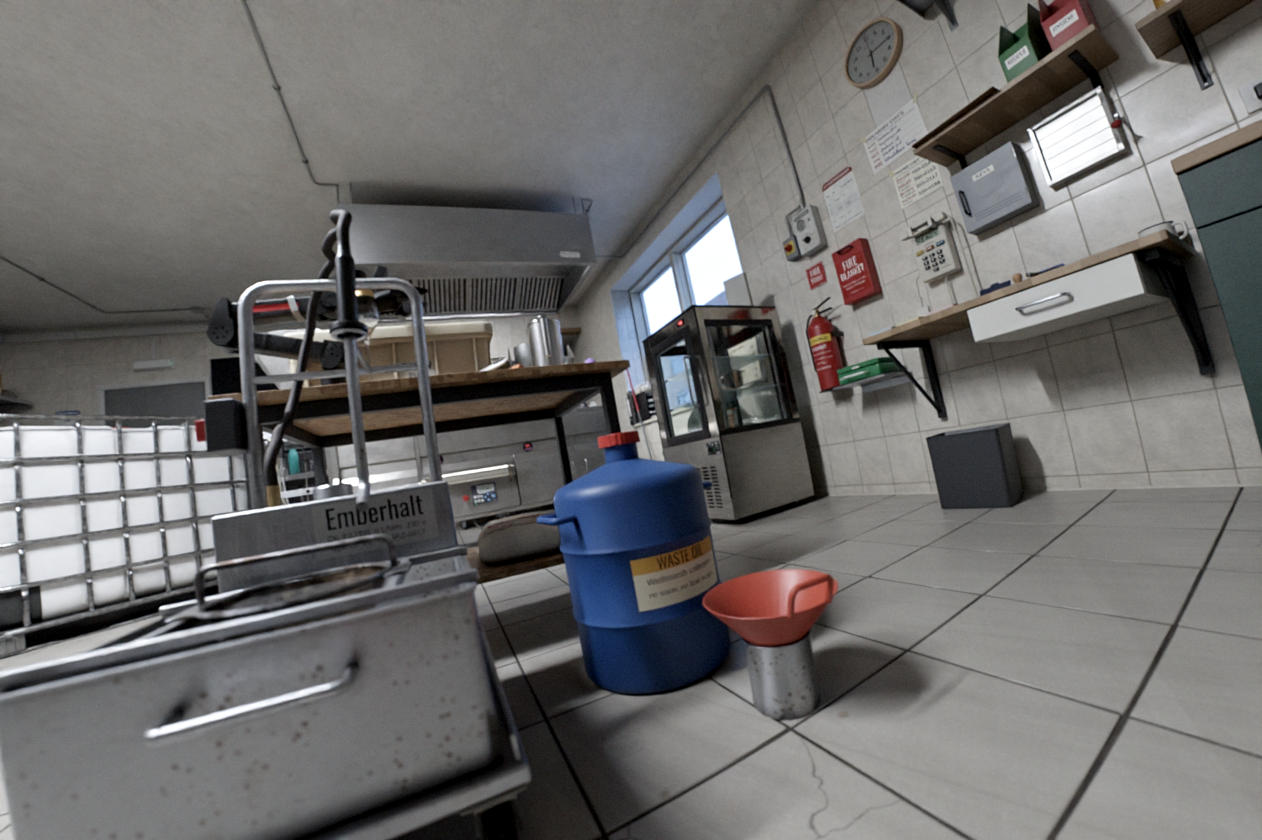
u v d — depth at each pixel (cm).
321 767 33.6
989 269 161.4
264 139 227.4
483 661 41.7
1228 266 82.0
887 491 218.4
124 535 203.3
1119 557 83.9
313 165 256.5
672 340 248.1
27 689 28.5
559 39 209.7
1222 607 58.1
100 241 268.7
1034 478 155.9
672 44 224.0
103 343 374.1
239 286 370.6
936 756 46.3
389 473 265.3
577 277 389.3
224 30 166.2
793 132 239.1
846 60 196.5
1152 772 36.6
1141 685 48.1
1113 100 119.0
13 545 166.7
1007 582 86.7
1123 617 63.2
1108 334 130.4
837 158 216.5
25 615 166.2
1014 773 41.1
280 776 32.2
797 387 268.4
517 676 90.6
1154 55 107.0
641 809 48.0
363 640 36.7
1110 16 115.4
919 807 40.4
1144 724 42.3
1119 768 38.1
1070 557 90.7
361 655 36.4
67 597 180.5
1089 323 134.7
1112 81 118.4
